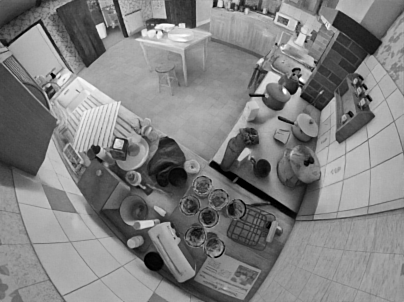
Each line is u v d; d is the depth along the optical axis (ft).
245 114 2.884
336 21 1.217
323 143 2.471
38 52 2.832
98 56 9.669
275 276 1.582
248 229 2.107
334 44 1.697
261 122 2.962
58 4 3.425
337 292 0.550
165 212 2.124
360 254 0.604
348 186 1.263
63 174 1.936
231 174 2.489
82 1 4.690
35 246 0.477
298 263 1.372
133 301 0.824
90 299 0.521
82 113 3.066
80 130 2.837
